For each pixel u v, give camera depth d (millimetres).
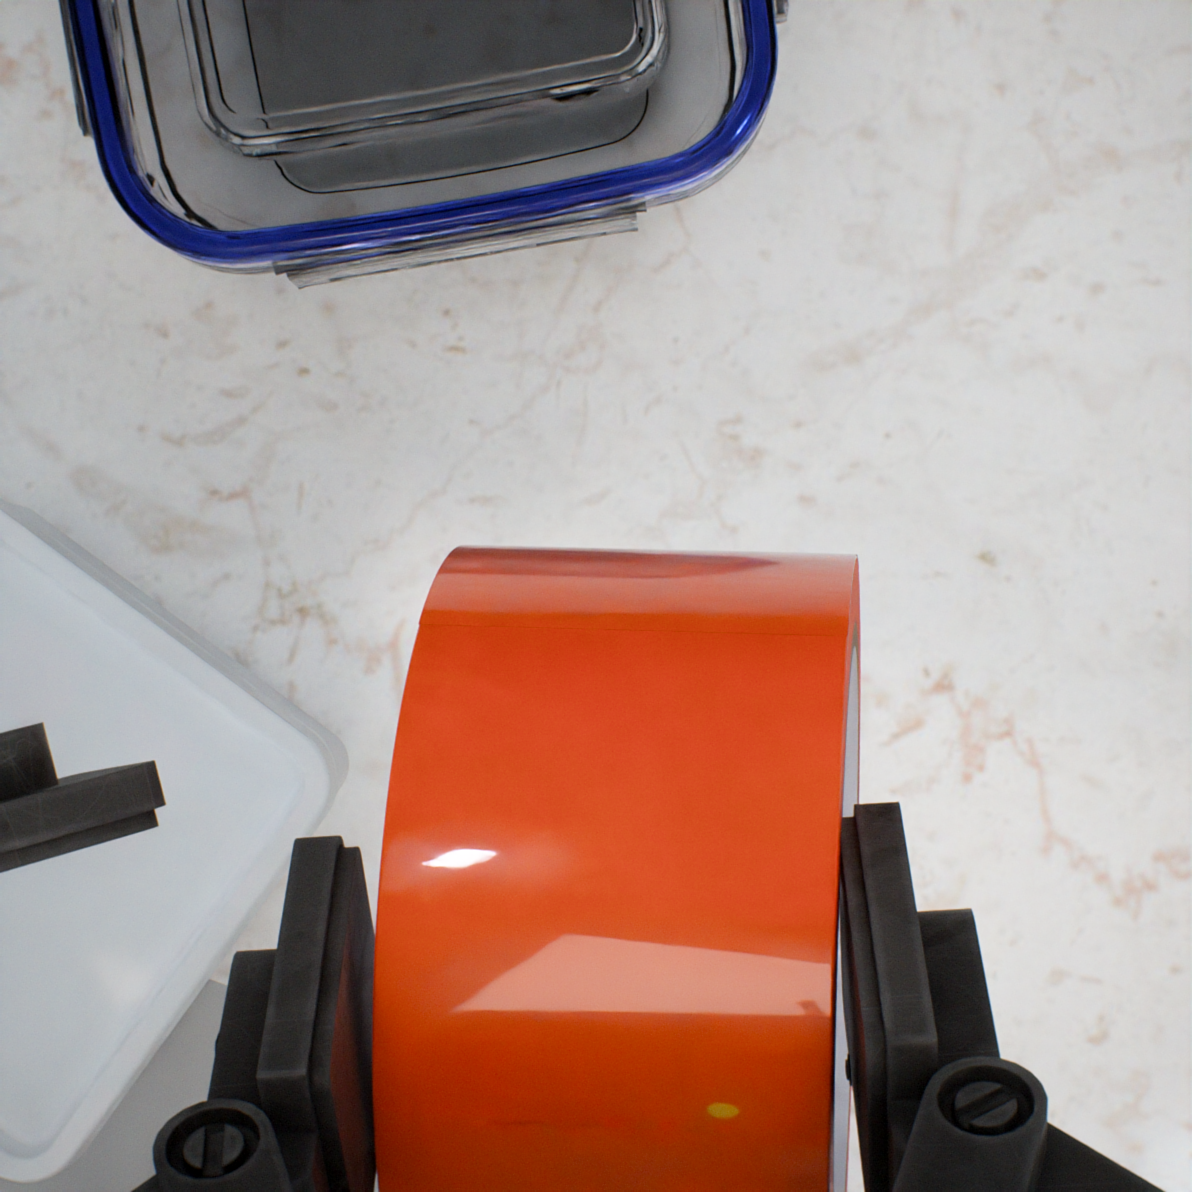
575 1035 270
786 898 268
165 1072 619
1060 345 613
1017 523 613
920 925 273
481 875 273
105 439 620
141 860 552
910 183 614
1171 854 611
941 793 612
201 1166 245
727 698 280
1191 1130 610
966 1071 248
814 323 614
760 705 279
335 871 278
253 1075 262
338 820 617
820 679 281
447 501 617
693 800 273
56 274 620
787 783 273
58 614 554
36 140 621
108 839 269
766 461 615
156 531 619
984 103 614
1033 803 612
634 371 616
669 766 276
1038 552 612
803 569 301
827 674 281
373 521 617
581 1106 271
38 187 621
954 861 612
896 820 276
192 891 552
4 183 621
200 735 553
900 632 613
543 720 280
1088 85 613
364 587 617
